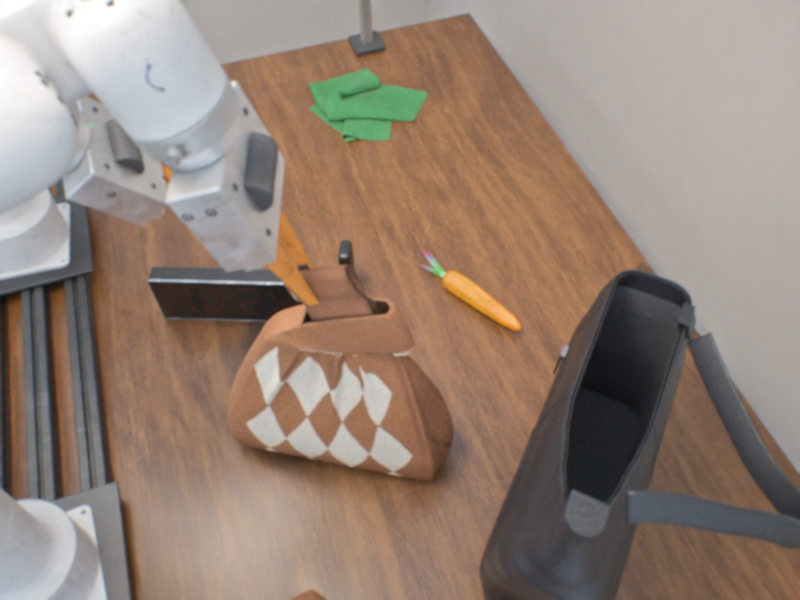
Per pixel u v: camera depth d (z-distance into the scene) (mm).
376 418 797
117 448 929
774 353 1071
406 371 749
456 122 1306
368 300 676
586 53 1341
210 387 982
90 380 955
